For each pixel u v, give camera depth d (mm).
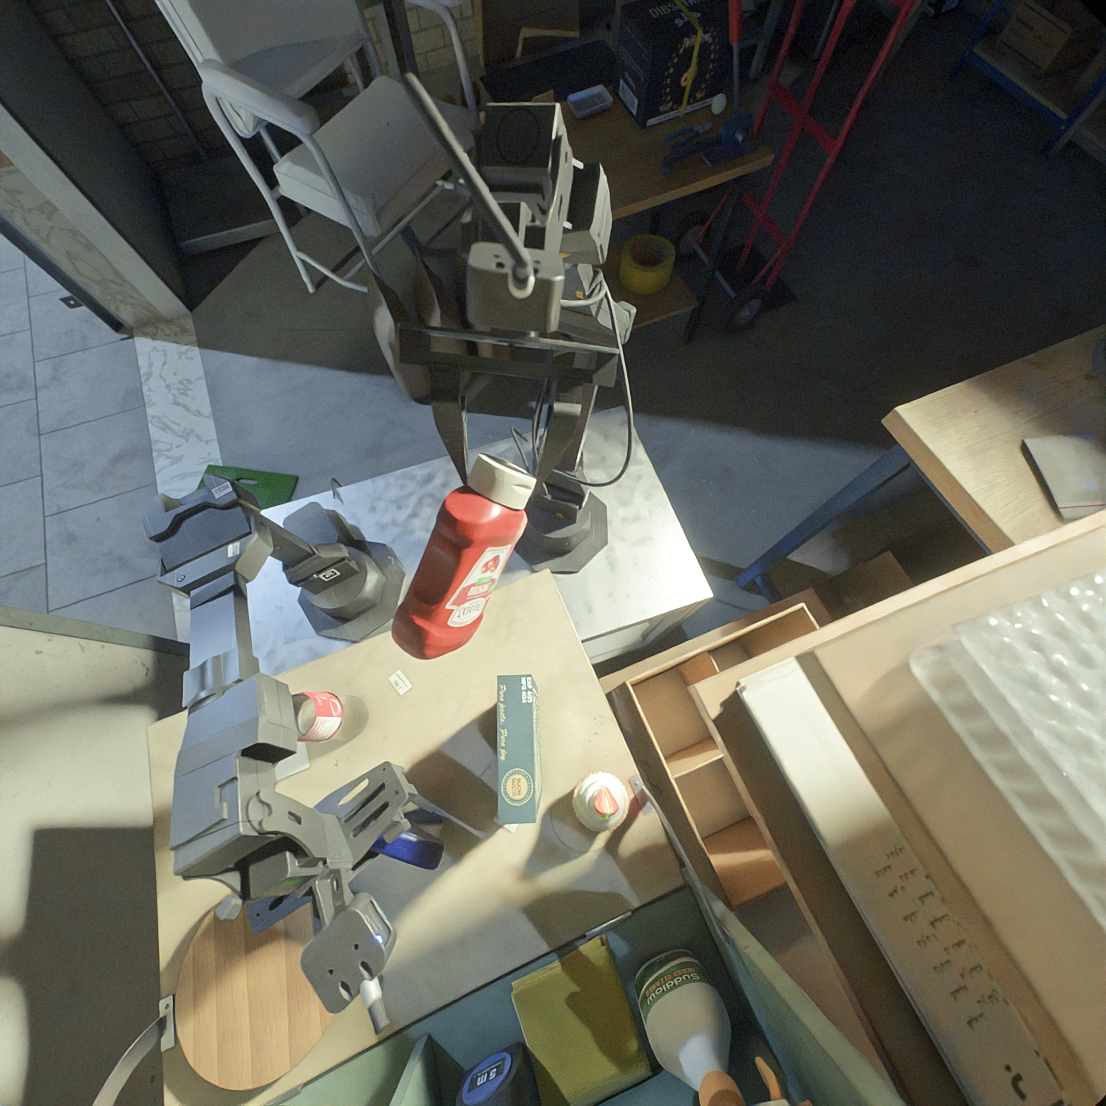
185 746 324
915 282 1973
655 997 459
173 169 2360
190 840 288
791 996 329
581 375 316
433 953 533
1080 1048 152
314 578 754
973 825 173
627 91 1345
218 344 2004
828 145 1439
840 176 2215
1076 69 2195
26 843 746
